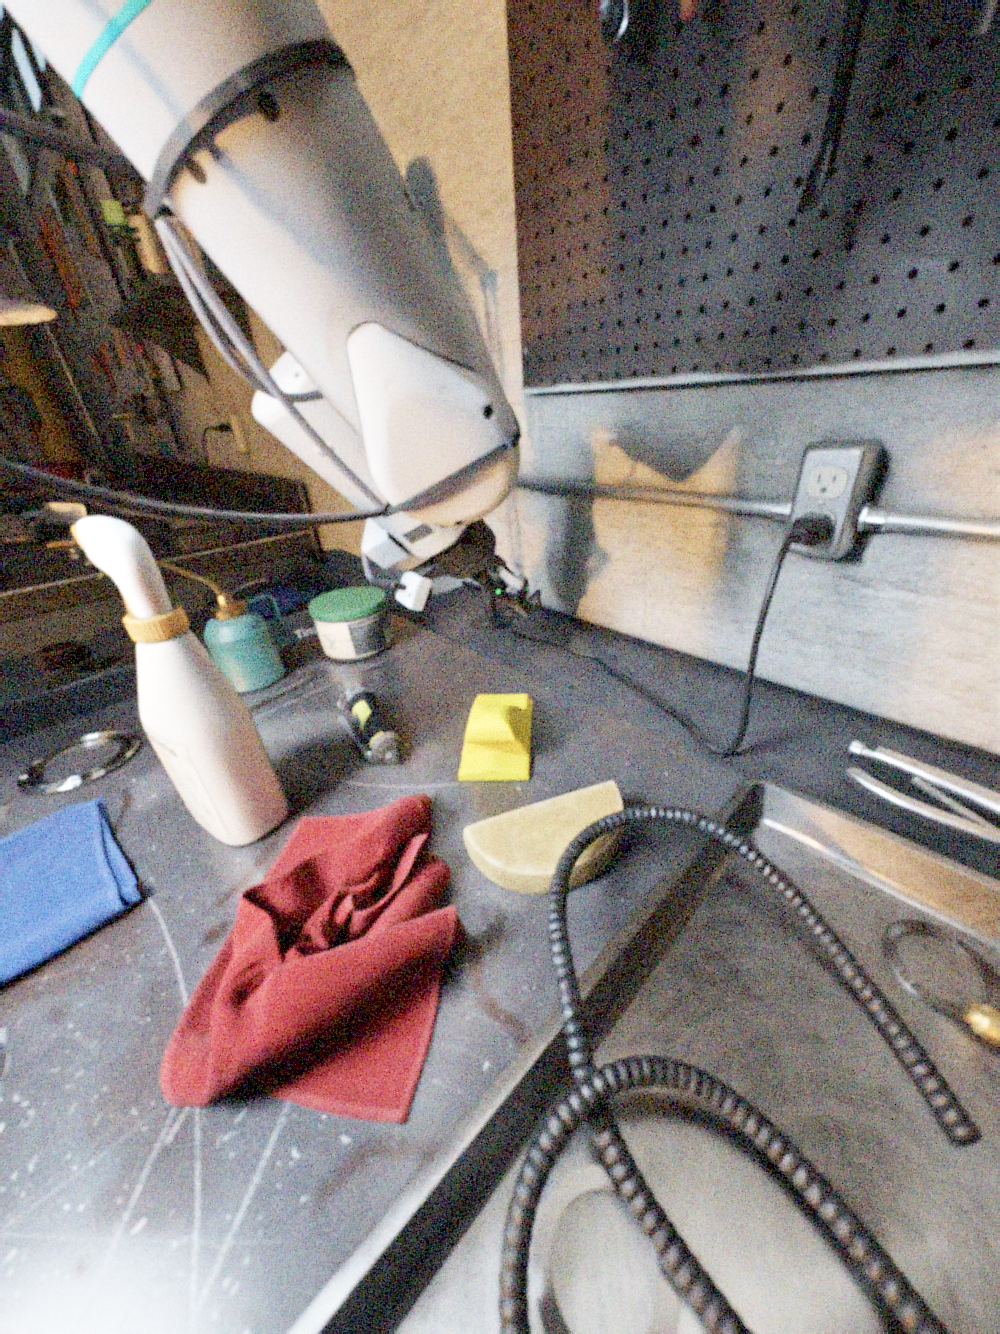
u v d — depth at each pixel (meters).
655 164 0.464
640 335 0.536
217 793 0.382
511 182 0.594
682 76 0.424
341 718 0.563
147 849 0.418
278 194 0.201
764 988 0.294
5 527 1.452
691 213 0.458
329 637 0.690
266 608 1.087
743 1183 0.223
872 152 0.363
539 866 0.353
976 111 0.323
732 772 0.468
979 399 0.386
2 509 1.447
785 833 0.394
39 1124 0.257
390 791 0.467
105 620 0.995
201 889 0.380
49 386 3.306
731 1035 0.274
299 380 0.352
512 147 0.556
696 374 0.510
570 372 0.615
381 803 0.453
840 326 0.414
